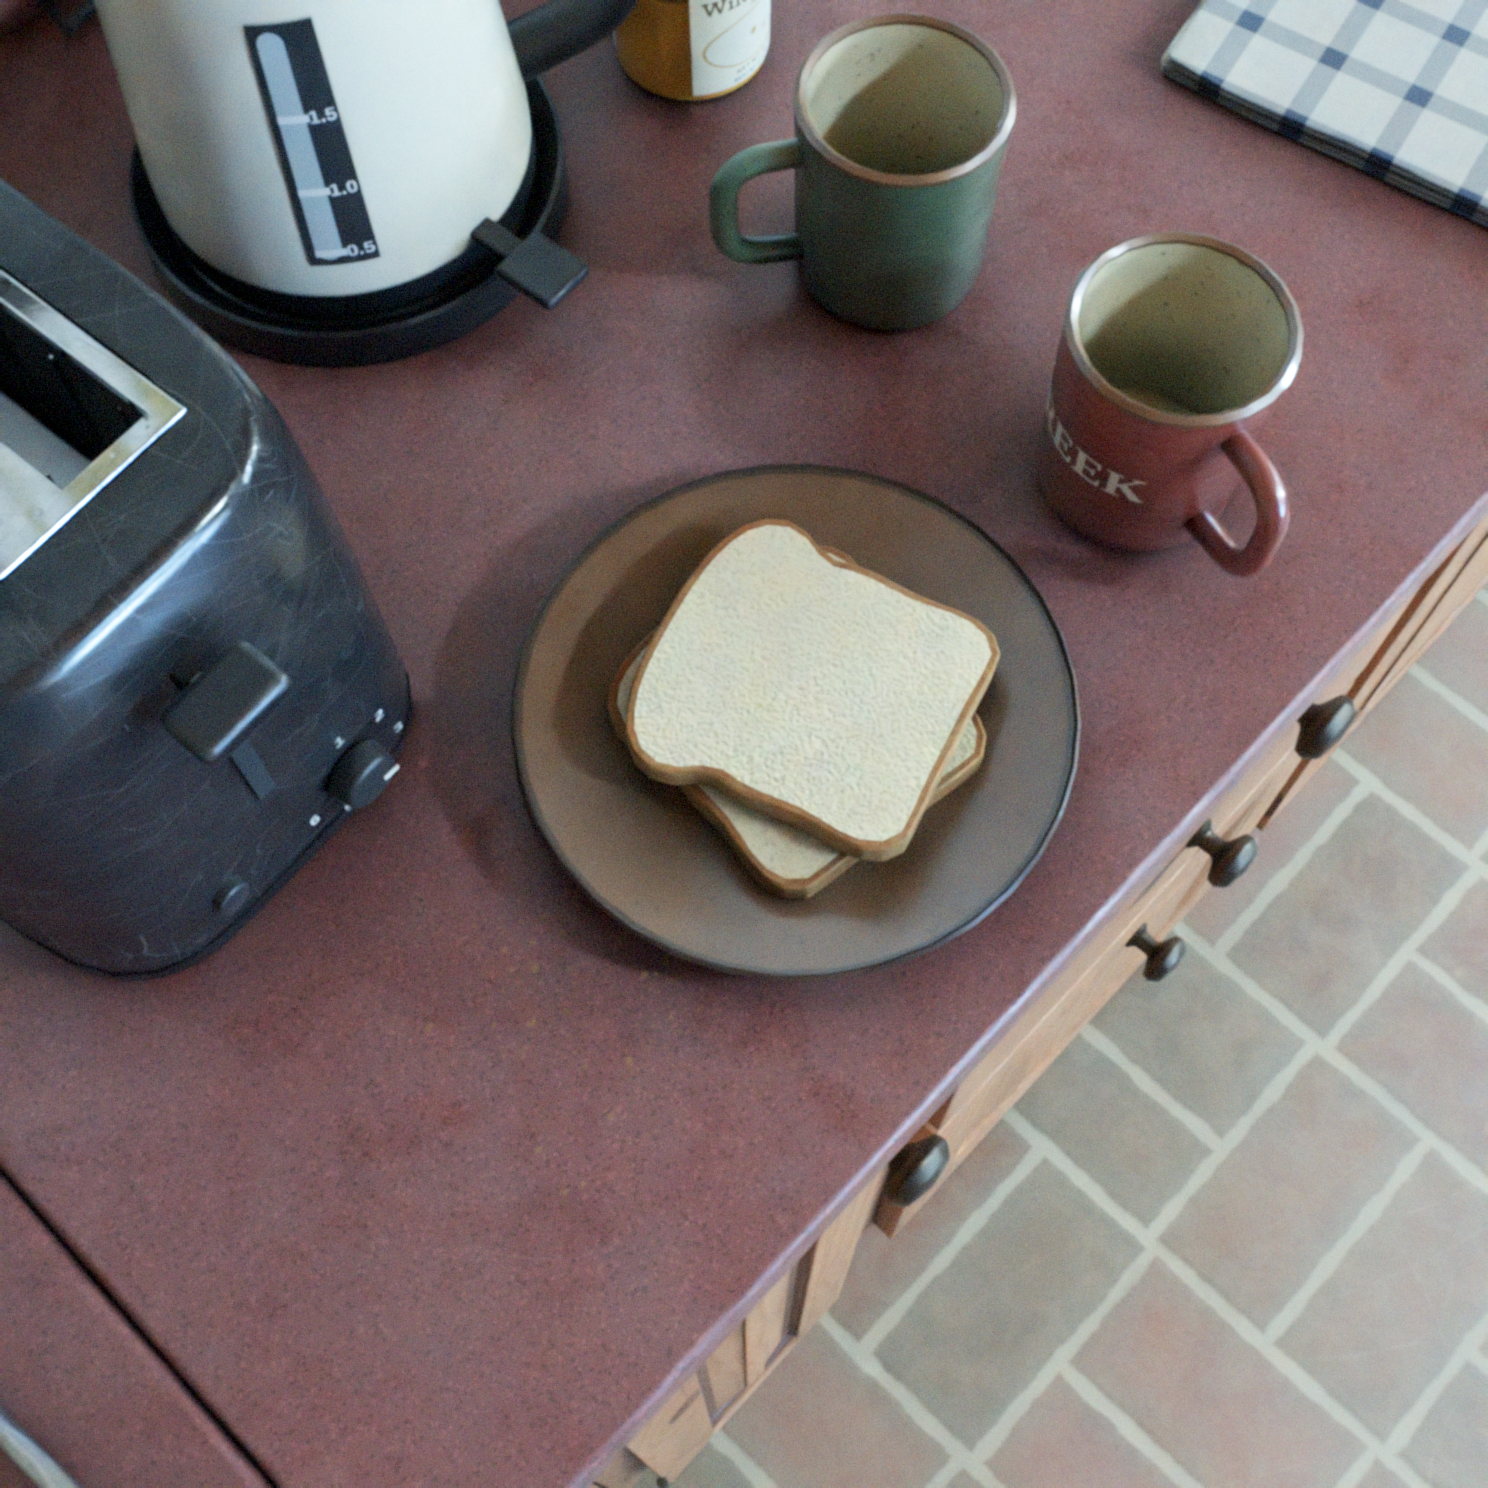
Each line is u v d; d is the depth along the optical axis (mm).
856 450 735
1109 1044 1569
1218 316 685
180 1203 616
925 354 754
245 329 738
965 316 762
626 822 659
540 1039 638
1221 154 796
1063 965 662
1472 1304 1481
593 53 820
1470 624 1731
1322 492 727
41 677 487
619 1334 598
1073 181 790
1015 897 659
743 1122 626
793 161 694
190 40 625
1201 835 989
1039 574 712
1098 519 698
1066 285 768
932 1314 1479
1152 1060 1563
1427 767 1672
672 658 659
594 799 660
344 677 601
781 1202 615
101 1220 614
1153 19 827
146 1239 611
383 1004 643
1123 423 638
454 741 684
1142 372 729
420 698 691
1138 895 980
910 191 673
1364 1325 1475
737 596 669
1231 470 670
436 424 741
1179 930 1610
